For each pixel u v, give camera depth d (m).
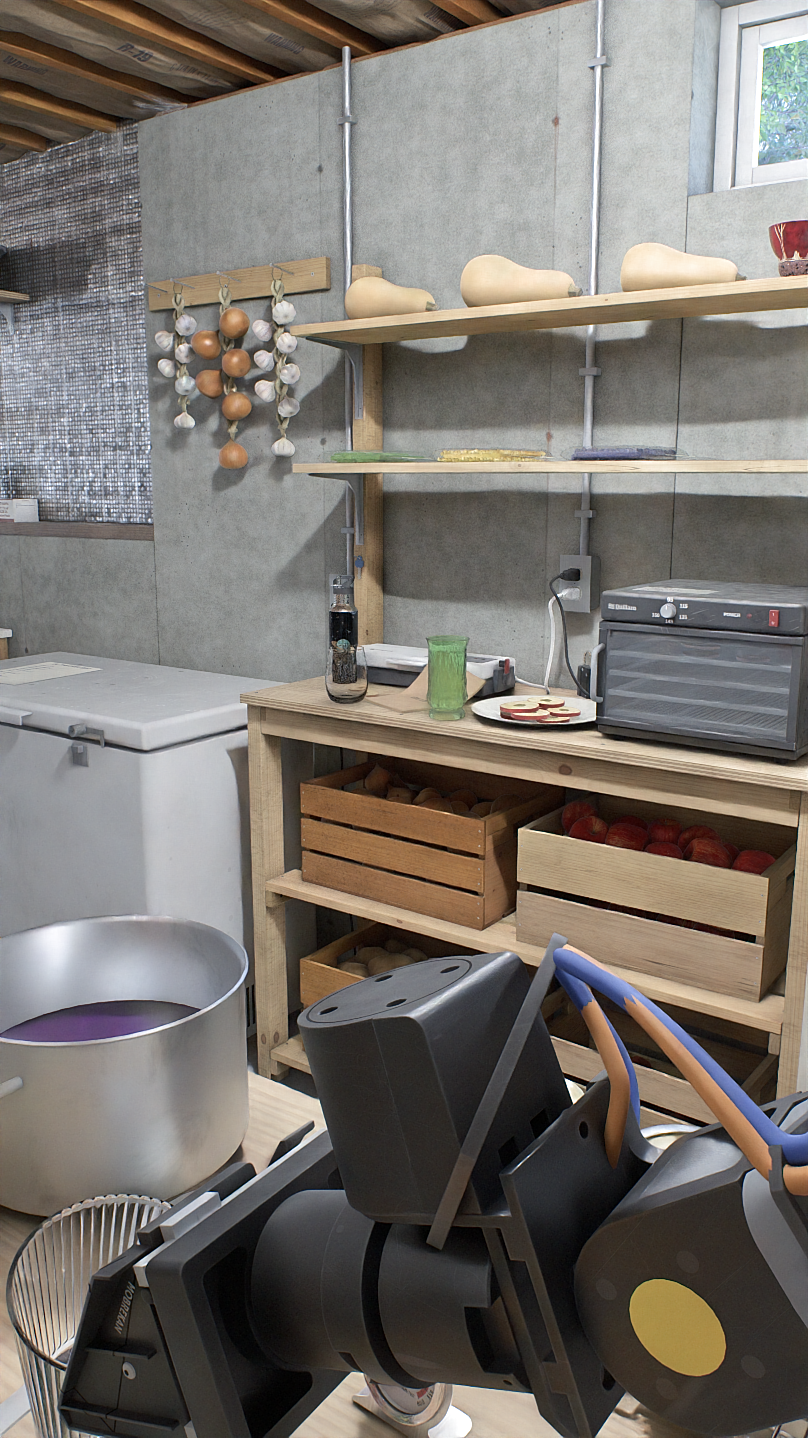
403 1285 0.330
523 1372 0.315
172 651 3.077
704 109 2.070
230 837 2.496
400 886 2.231
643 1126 1.994
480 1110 0.301
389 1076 0.315
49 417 3.384
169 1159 0.708
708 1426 0.279
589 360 2.201
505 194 2.265
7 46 2.419
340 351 2.573
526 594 2.397
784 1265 0.249
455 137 2.308
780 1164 0.245
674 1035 0.280
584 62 2.122
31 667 2.932
